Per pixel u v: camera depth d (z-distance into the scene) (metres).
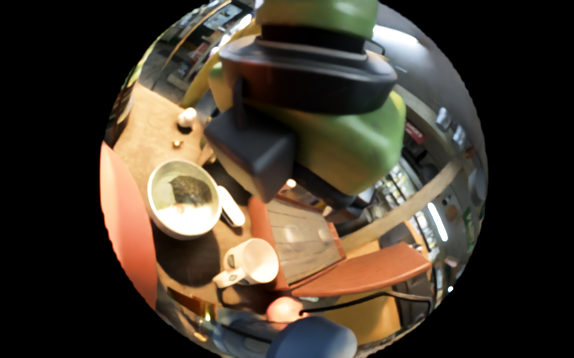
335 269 0.386
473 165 0.666
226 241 0.274
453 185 1.484
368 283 0.167
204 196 0.246
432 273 2.169
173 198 0.204
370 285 0.160
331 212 0.101
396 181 4.099
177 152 0.278
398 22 0.432
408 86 1.503
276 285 0.253
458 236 1.367
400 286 0.412
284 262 0.312
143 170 0.175
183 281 0.142
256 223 0.351
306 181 0.072
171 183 0.204
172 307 0.082
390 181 4.386
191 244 0.203
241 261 0.195
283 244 0.353
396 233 0.711
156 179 0.160
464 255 0.766
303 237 0.432
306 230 0.491
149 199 0.118
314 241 0.446
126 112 0.110
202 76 0.347
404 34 0.563
